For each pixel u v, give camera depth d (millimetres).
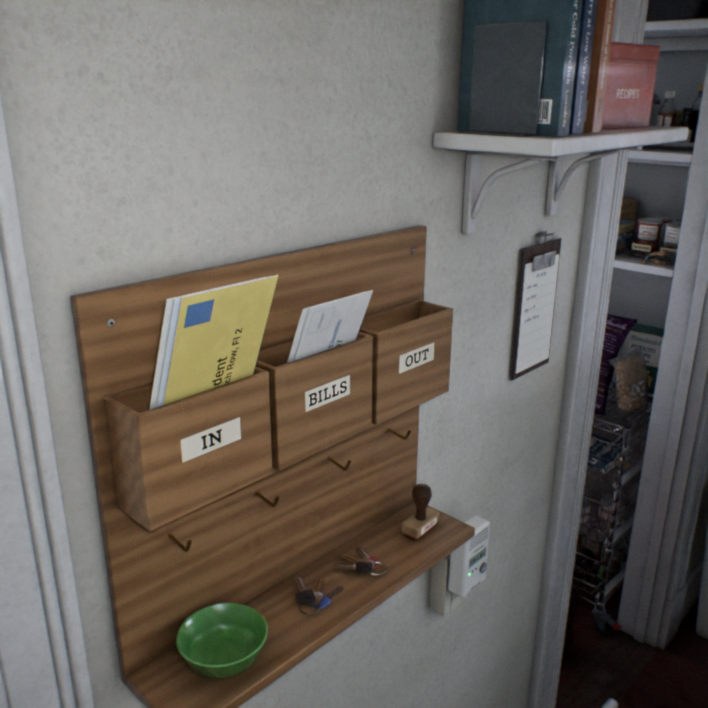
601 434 2827
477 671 1484
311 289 850
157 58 656
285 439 791
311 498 943
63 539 682
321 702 1099
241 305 663
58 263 635
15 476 638
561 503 1538
